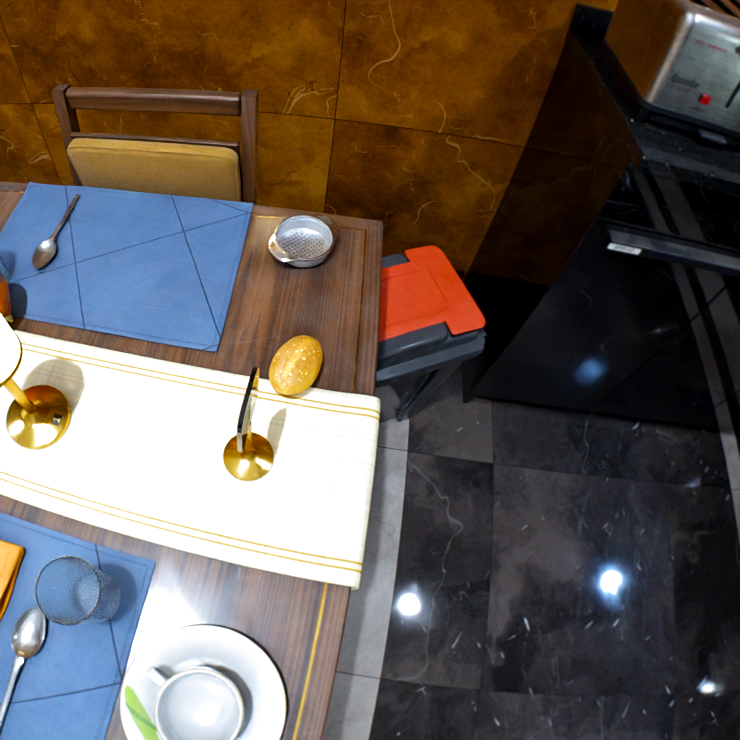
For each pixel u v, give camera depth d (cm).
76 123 101.4
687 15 47.8
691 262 68.6
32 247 86.3
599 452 118.7
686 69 52.7
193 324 73.0
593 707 81.1
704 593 88.1
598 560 101.9
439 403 136.5
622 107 65.6
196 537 55.5
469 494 119.8
